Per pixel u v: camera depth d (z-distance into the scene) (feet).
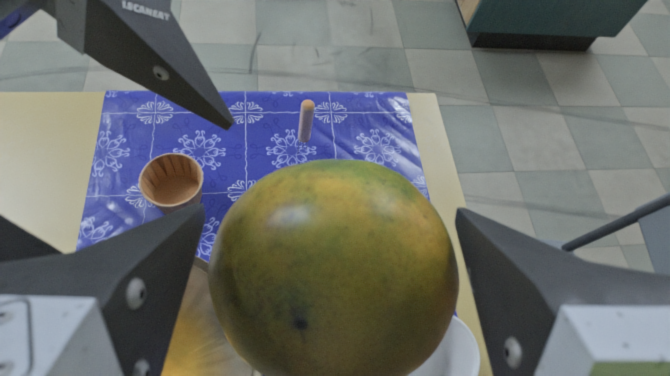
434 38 6.017
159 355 0.325
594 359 0.204
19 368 0.194
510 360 0.288
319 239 0.354
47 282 0.258
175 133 1.868
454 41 6.041
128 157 1.785
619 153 5.433
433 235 0.381
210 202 1.734
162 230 0.351
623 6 5.463
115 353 0.258
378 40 5.849
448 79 5.666
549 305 0.247
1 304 0.229
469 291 1.697
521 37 5.934
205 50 5.364
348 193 0.370
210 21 5.618
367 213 0.359
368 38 5.842
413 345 0.377
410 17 6.168
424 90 5.513
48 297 0.235
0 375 0.190
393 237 0.357
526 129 5.419
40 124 1.809
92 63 5.044
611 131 5.601
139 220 1.660
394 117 2.056
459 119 5.353
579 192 5.050
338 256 0.349
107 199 1.684
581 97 5.836
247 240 0.379
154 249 0.313
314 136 1.955
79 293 0.250
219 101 0.512
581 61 6.202
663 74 6.317
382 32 5.936
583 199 5.009
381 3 6.234
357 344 0.367
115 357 0.258
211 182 1.778
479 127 5.333
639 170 5.341
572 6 5.388
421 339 0.378
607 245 4.747
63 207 1.648
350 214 0.358
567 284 0.263
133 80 0.527
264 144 1.901
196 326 1.112
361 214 0.358
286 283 0.362
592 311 0.231
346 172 0.393
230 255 0.390
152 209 1.688
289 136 1.937
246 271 0.376
